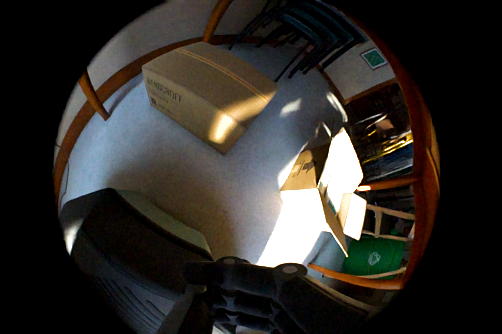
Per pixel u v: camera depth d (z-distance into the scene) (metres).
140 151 0.275
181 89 0.190
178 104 0.243
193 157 0.355
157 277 0.080
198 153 0.364
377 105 2.975
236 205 0.396
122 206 0.118
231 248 0.362
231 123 0.236
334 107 1.198
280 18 0.202
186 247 0.157
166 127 0.322
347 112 1.769
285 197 0.489
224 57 0.242
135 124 0.267
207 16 0.167
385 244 0.476
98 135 0.178
